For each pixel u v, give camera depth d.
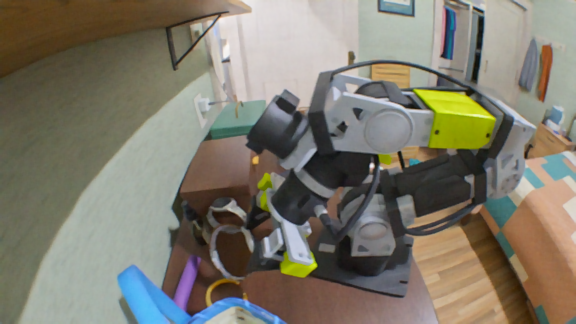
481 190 0.209
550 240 0.532
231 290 0.329
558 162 0.894
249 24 1.439
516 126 0.147
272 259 0.236
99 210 0.233
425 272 1.102
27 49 0.058
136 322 0.239
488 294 0.853
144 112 0.373
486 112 0.167
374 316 0.277
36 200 0.117
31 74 0.096
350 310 0.291
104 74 0.240
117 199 0.280
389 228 0.257
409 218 0.245
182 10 0.259
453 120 0.168
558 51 1.003
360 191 0.273
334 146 0.195
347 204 0.278
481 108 0.176
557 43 0.963
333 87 0.229
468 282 0.967
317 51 1.588
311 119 0.182
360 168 0.218
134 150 0.340
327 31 1.487
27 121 0.103
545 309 0.418
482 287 0.907
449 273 1.056
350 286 0.326
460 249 1.173
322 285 0.333
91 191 0.220
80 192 0.197
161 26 0.368
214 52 0.787
